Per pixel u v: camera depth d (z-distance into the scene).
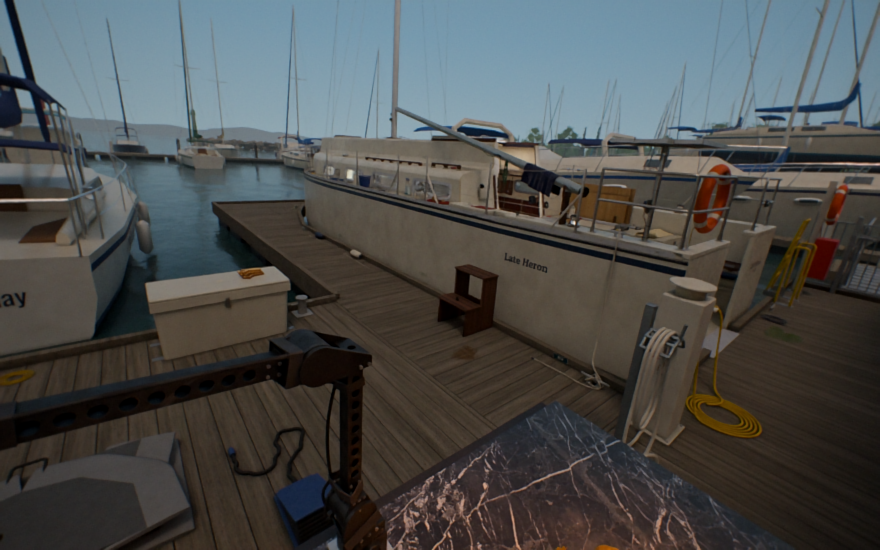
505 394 2.904
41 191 5.442
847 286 6.035
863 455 2.515
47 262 3.832
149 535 1.688
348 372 0.637
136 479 1.828
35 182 5.597
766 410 2.925
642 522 0.970
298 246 6.685
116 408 0.438
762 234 4.301
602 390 3.040
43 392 2.584
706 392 3.110
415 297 4.713
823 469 2.370
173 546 1.672
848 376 3.517
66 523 1.603
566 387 3.048
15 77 3.611
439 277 4.975
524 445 1.204
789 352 3.918
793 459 2.437
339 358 0.616
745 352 3.852
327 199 7.466
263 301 3.392
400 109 7.759
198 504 1.871
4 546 1.499
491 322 4.000
